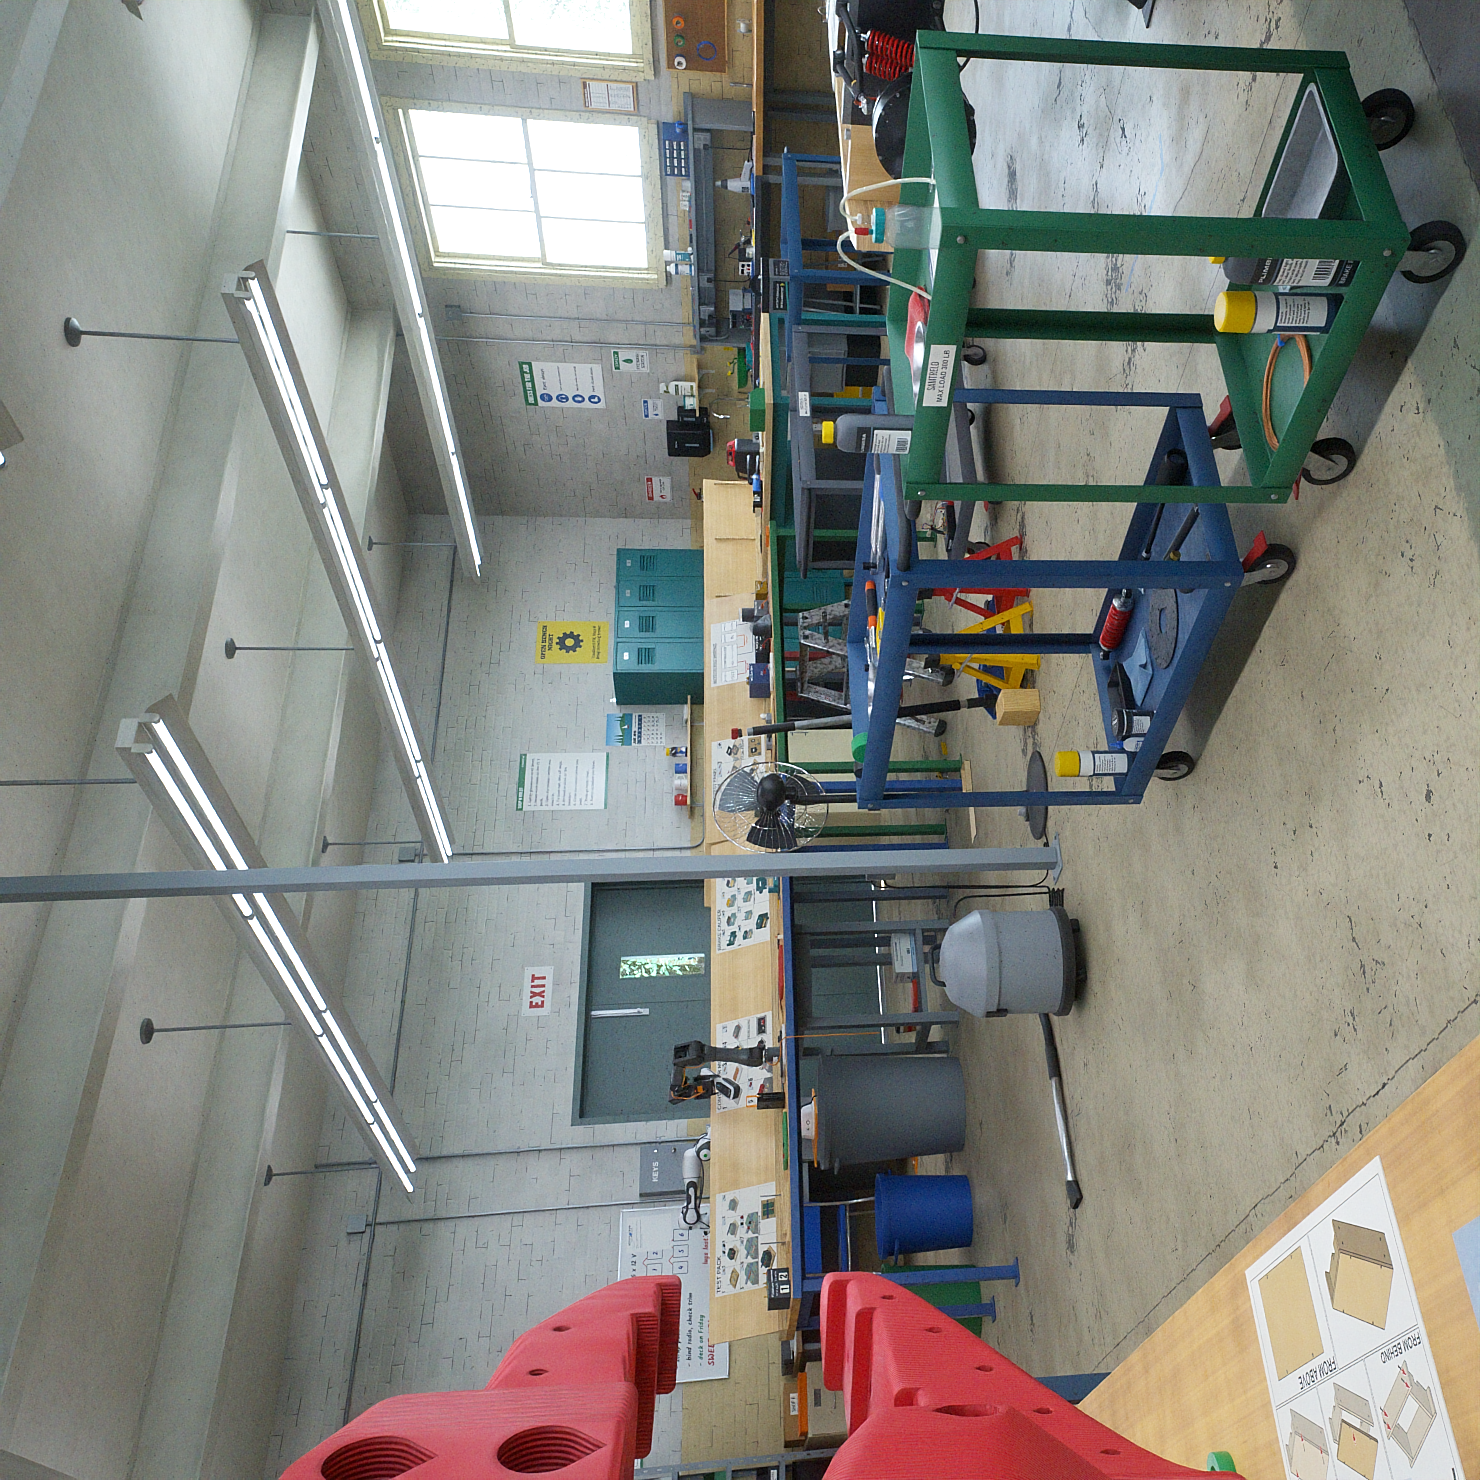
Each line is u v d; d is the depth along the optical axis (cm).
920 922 766.2
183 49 765.7
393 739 874.7
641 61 941.2
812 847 761.1
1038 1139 556.4
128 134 690.6
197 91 782.6
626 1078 1047.5
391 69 931.1
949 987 477.6
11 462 569.0
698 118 947.3
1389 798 262.0
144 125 709.8
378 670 803.4
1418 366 250.8
